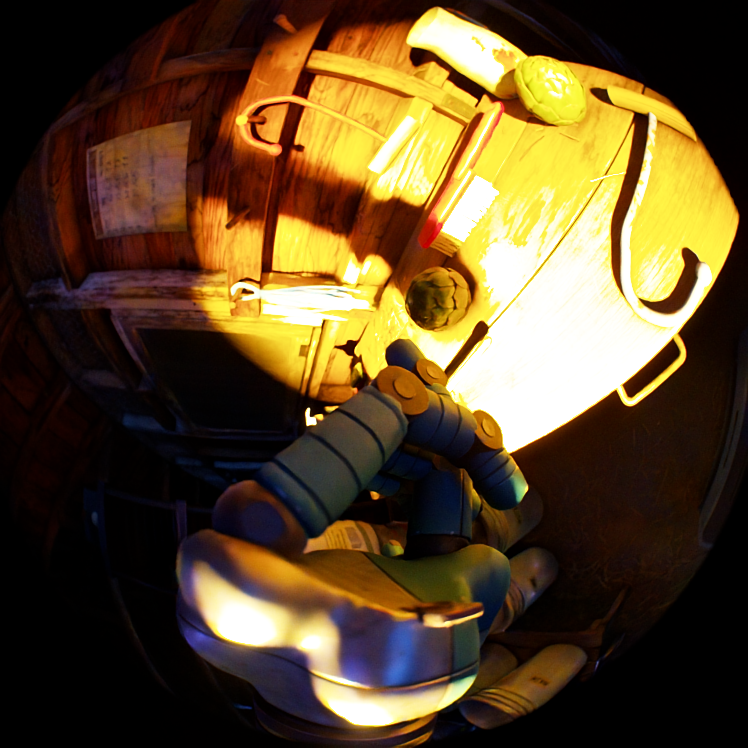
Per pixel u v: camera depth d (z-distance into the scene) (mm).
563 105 100
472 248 354
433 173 495
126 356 723
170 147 280
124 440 1291
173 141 272
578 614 312
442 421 110
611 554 369
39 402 383
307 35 130
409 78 240
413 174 494
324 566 65
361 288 741
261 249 483
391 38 186
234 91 236
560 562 574
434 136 410
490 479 107
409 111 303
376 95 316
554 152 180
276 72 186
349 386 1273
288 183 464
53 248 204
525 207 248
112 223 343
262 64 163
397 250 682
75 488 593
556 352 224
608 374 162
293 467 66
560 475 741
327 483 66
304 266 668
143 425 1171
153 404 989
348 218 572
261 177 353
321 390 1205
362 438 83
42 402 401
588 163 141
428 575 70
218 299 585
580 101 81
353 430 84
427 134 406
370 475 81
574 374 200
